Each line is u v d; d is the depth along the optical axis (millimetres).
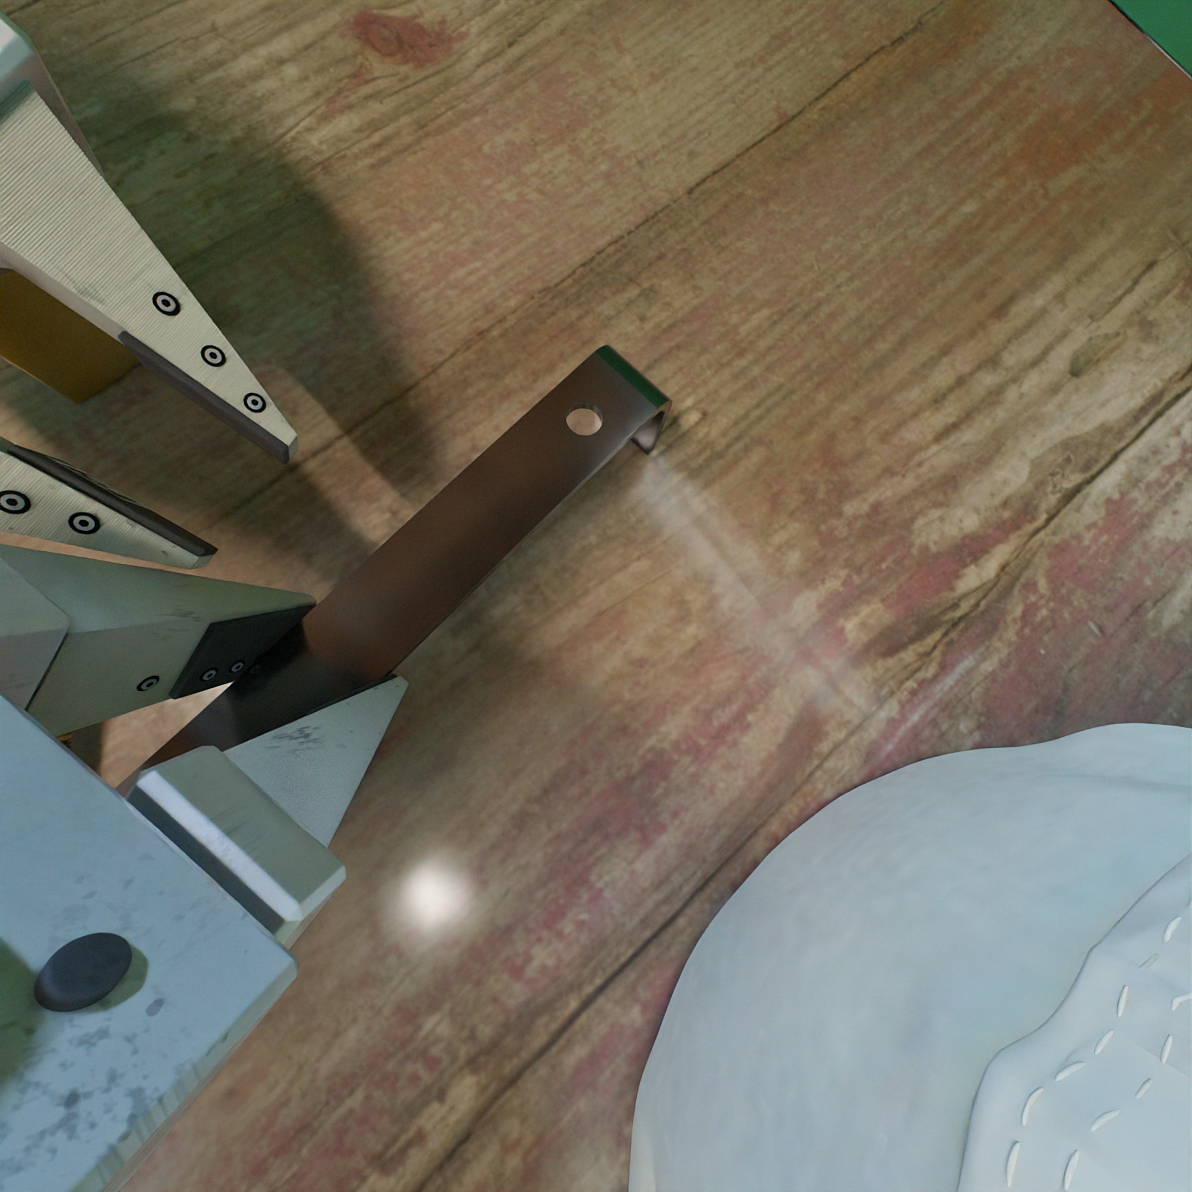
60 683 92
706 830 172
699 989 142
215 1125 147
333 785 96
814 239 215
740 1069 114
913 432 203
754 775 176
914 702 185
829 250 214
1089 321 219
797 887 138
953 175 226
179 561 110
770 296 208
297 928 74
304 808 88
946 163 226
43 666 85
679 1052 136
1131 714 191
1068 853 97
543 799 169
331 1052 152
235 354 110
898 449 202
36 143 93
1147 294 223
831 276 212
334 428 184
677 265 207
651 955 164
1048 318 217
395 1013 155
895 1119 79
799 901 133
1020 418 209
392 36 213
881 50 233
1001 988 81
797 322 207
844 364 206
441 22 216
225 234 192
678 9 227
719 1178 106
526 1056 156
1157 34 243
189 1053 51
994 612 194
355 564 176
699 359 201
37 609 81
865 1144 82
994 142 230
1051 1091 62
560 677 176
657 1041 151
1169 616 199
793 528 192
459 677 173
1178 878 74
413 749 168
